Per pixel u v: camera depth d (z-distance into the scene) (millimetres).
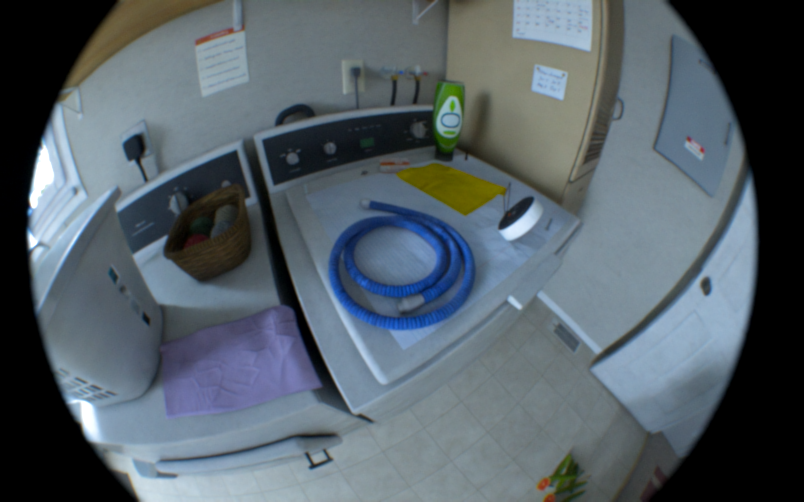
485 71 592
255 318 279
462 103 522
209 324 261
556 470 476
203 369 203
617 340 793
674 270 445
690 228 338
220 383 196
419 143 734
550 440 631
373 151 662
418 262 336
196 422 144
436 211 436
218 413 165
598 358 913
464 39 576
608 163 680
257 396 195
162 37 174
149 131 319
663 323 433
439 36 626
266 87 485
